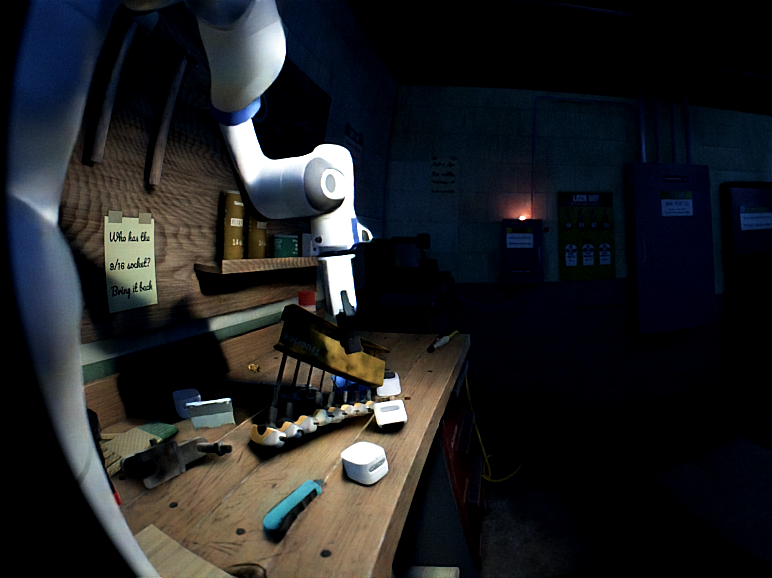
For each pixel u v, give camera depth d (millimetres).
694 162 2871
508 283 2081
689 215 2587
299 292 844
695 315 2473
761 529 996
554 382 2194
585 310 2367
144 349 217
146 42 238
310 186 381
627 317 2463
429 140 2169
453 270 2097
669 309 2411
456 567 623
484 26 2197
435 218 2109
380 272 1425
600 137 2620
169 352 290
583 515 1160
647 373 2437
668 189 2562
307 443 362
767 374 2765
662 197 2534
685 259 2518
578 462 1606
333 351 505
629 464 1597
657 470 1532
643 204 2474
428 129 2176
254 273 679
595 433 1949
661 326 2369
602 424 2074
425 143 2156
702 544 960
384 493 319
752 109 3182
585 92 2626
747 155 3080
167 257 336
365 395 543
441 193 2148
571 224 2423
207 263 465
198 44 404
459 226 2161
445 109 2239
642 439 1873
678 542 984
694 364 2578
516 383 2102
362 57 1500
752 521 1056
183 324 359
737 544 931
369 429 480
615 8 2284
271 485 224
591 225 2441
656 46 2665
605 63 2748
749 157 3084
